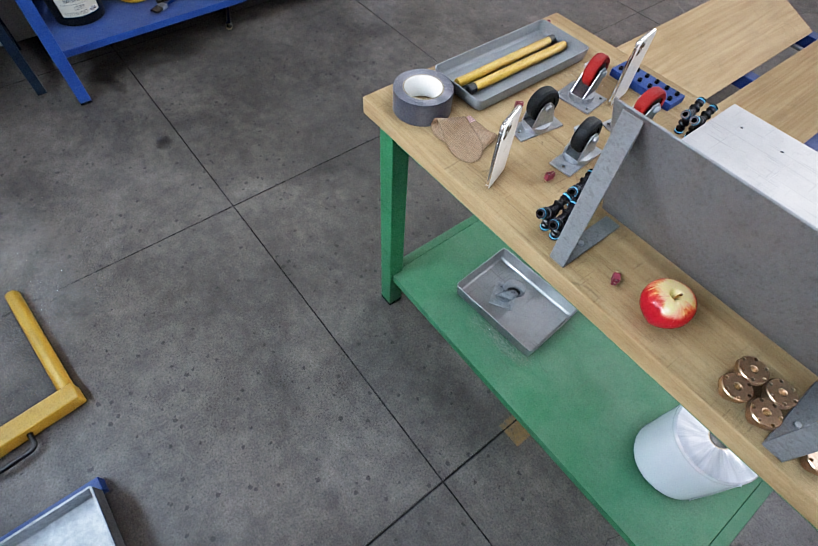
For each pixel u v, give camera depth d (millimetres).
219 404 1437
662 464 1101
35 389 1439
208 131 2083
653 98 890
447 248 1562
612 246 799
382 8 2683
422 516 1293
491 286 1483
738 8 2125
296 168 1982
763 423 618
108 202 1845
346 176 1969
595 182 626
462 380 1508
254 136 2077
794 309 584
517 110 757
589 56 1097
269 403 1444
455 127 923
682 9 2801
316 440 1391
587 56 1097
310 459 1361
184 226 1796
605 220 824
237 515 1277
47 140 2016
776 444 609
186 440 1376
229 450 1366
